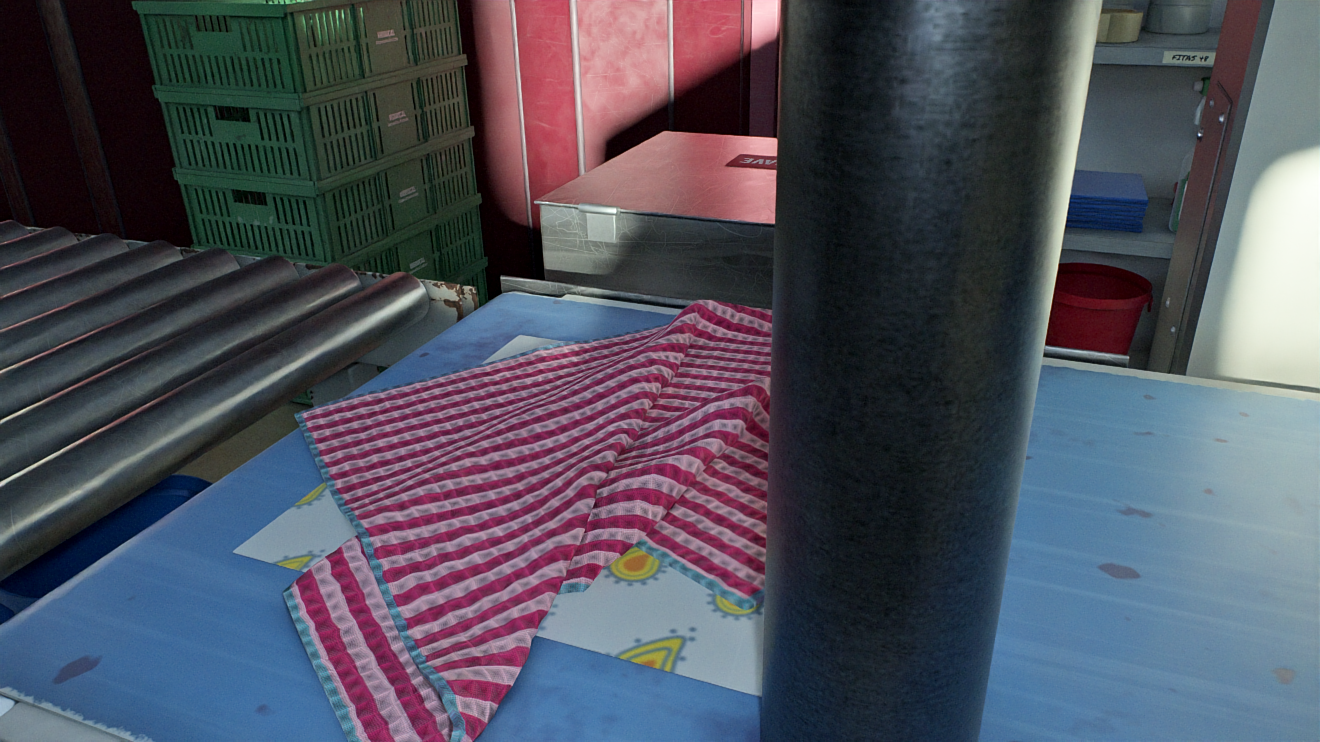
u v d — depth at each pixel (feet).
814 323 0.867
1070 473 1.797
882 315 0.821
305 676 1.355
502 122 8.571
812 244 0.840
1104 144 6.521
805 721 1.072
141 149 10.288
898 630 0.964
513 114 8.541
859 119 0.763
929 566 0.928
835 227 0.814
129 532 3.521
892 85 0.738
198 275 3.047
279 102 6.334
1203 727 1.240
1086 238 5.765
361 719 1.267
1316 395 2.076
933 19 0.708
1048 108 0.750
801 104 0.806
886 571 0.934
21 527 1.821
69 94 10.430
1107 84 6.368
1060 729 1.241
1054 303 6.248
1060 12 0.718
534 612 1.409
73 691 1.337
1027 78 0.730
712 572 1.530
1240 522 1.645
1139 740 1.223
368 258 7.133
